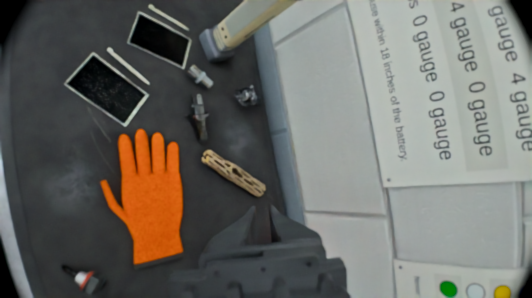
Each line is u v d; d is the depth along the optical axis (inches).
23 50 11.67
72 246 12.59
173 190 16.39
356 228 19.56
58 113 12.86
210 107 19.65
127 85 15.57
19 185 11.23
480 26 11.74
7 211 11.85
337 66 18.86
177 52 18.18
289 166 23.94
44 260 11.54
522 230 11.54
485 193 12.95
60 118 12.91
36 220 11.58
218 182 19.34
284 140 23.96
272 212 6.96
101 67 14.57
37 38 12.21
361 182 18.74
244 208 20.69
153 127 16.51
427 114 14.62
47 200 12.07
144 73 16.46
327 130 20.31
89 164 13.72
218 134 19.85
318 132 20.98
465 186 13.71
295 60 21.69
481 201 13.14
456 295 14.32
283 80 23.02
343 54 18.35
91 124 14.00
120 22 15.61
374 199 18.15
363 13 16.51
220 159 18.59
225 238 5.28
